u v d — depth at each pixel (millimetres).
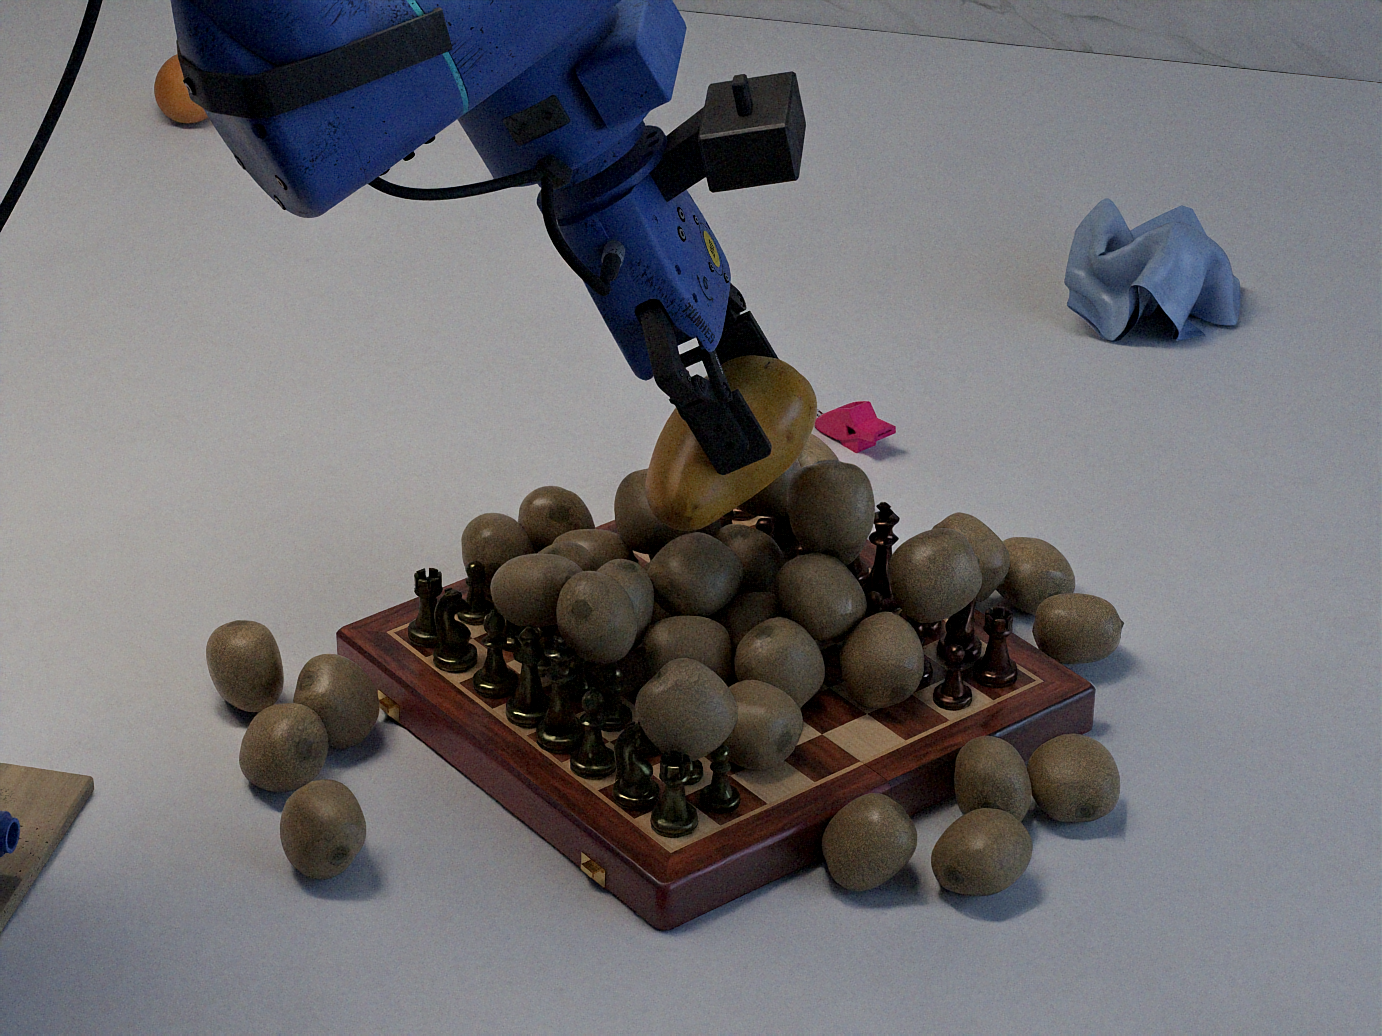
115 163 2537
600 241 1792
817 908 1803
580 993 1743
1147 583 2070
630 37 1746
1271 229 2465
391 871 1826
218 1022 1721
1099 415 2239
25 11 2768
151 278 2386
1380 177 2538
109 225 2453
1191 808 1880
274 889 1812
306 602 2044
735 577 1914
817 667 1885
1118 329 2318
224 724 1937
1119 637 1974
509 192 2503
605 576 1852
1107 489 2161
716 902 1797
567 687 1858
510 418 2228
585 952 1770
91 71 2673
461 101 1647
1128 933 1788
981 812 1809
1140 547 2104
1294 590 2065
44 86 2649
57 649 1999
